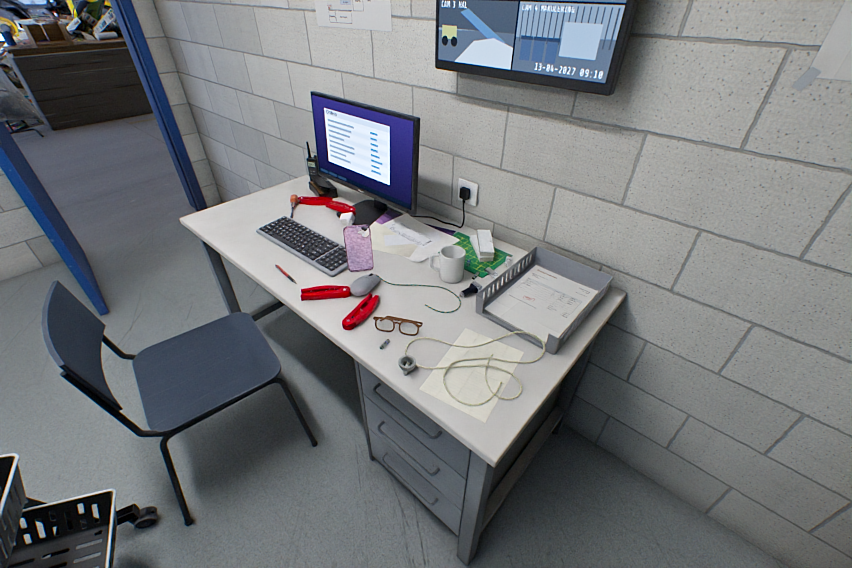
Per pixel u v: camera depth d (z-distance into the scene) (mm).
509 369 958
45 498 1416
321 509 1393
